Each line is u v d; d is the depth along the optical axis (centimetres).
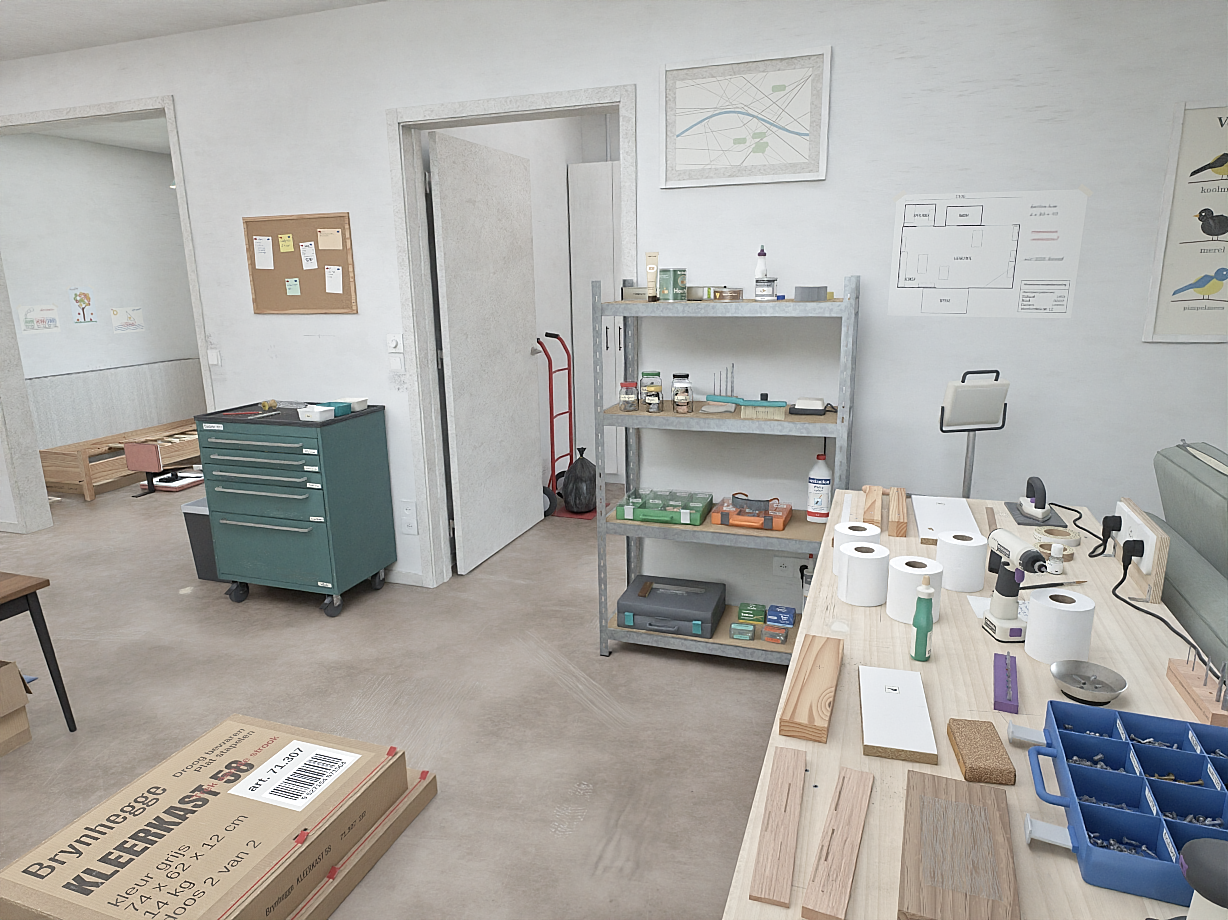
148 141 636.5
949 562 168.6
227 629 341.3
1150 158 249.8
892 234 279.8
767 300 266.9
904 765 110.2
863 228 282.5
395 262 350.0
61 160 612.5
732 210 296.3
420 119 329.2
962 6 257.4
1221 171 243.4
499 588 380.3
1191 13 238.3
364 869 198.5
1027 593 167.2
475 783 234.5
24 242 590.2
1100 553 183.8
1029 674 134.1
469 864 202.3
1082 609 134.2
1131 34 244.3
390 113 333.2
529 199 440.2
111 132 595.4
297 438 331.3
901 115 270.4
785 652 286.3
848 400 257.3
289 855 180.0
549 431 523.2
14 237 583.3
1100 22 246.2
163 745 256.8
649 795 227.7
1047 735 112.9
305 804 197.6
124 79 377.1
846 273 287.9
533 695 283.0
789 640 295.3
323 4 326.3
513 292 428.5
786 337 300.2
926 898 84.4
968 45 259.3
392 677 297.6
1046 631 136.6
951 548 167.7
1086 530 204.6
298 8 330.6
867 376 293.5
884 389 292.5
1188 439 263.6
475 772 239.7
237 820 192.3
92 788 235.6
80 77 385.7
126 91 378.3
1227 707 116.0
